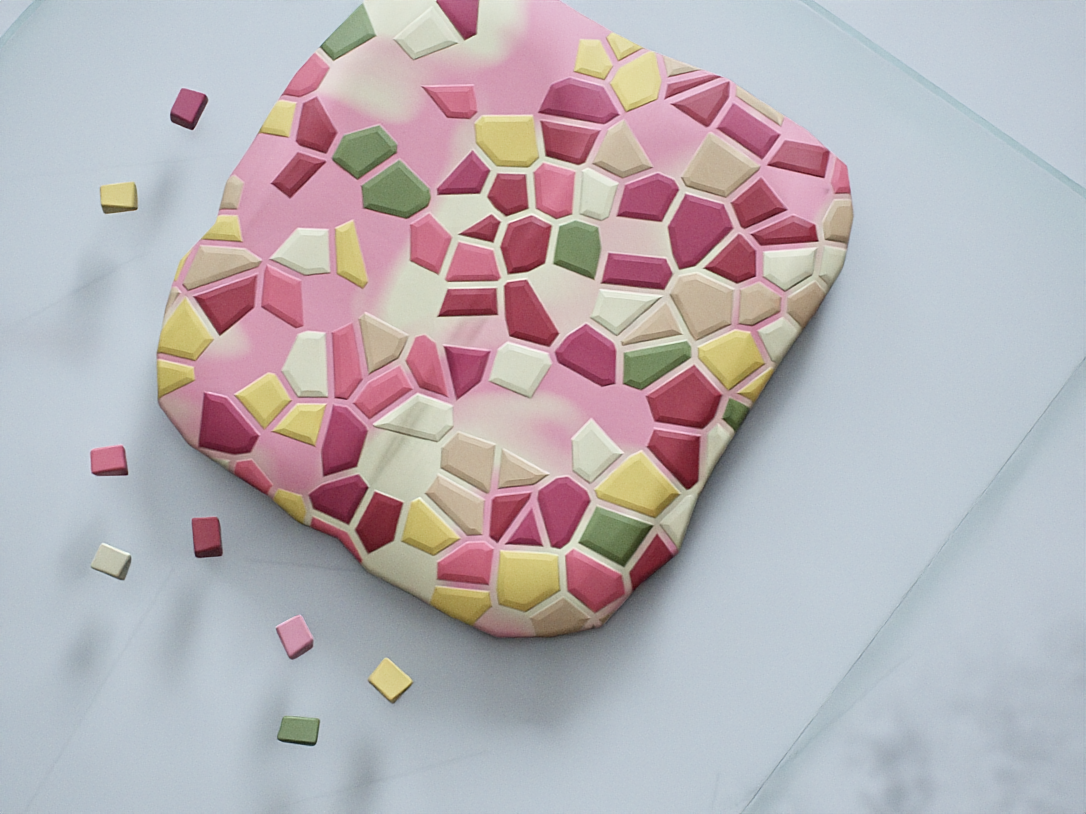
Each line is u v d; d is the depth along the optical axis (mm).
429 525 405
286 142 423
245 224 419
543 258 417
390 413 410
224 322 415
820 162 421
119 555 404
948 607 408
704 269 416
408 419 410
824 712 403
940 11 436
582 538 404
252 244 418
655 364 412
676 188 420
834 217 419
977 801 399
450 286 416
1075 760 401
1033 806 399
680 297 415
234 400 411
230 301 416
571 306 415
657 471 407
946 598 408
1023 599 408
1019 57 433
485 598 402
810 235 418
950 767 401
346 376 412
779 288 415
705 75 426
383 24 429
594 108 424
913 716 403
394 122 424
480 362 413
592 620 401
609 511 406
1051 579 409
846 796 400
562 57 427
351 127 424
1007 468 414
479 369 412
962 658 405
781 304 415
